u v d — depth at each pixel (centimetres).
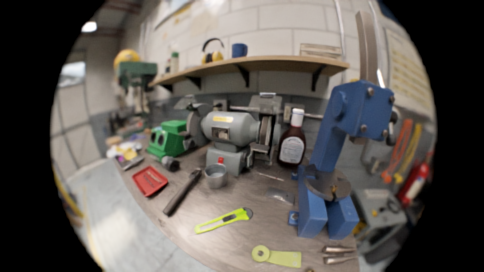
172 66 61.0
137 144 53.0
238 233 19.2
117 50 122.5
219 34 55.7
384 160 36.6
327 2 24.9
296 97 54.6
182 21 58.7
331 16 28.7
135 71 64.2
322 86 47.0
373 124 9.8
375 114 9.3
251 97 64.2
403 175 30.9
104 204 65.1
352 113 12.5
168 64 64.1
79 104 77.3
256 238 18.1
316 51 29.5
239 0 41.4
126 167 32.6
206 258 13.3
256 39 50.2
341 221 13.7
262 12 41.8
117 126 115.5
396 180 33.2
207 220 21.8
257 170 41.7
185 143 36.9
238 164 37.4
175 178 34.6
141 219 73.8
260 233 19.2
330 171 25.4
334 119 20.3
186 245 15.0
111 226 47.6
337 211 16.5
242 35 51.7
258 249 14.8
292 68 44.3
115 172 127.4
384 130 8.9
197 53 66.1
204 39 60.3
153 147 45.8
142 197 23.7
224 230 19.7
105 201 69.7
